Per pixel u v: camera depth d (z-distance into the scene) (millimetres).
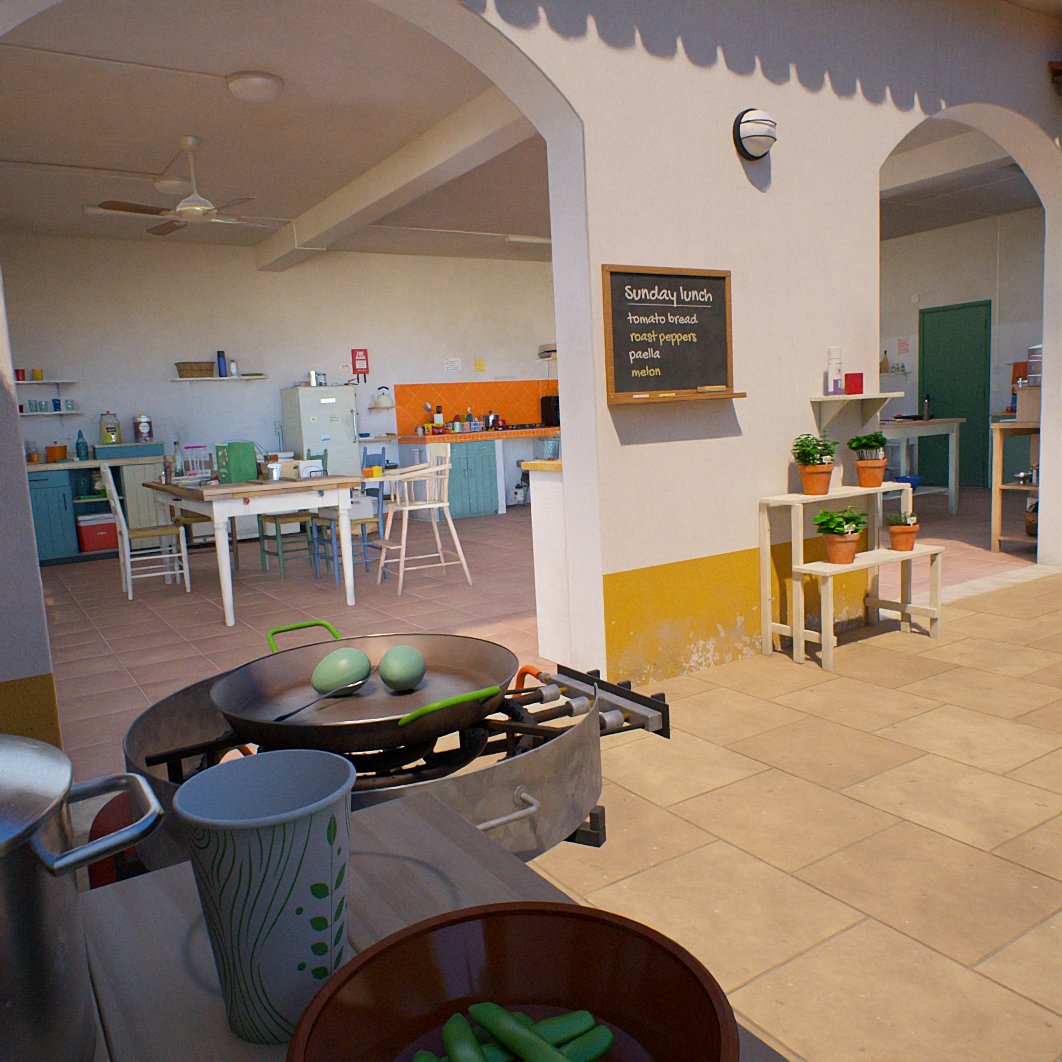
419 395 10193
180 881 536
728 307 3652
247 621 5182
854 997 1666
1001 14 4509
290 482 5177
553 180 3414
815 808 2439
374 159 6273
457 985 394
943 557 5993
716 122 3556
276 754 439
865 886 2039
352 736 943
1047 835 2224
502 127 4978
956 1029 1568
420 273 10081
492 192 7386
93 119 5179
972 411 10059
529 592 5576
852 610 4278
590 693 1324
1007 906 1930
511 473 10956
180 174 6382
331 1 3889
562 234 3406
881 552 3940
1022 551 6055
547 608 3980
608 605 3471
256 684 1182
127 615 5540
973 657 3731
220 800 424
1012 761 2676
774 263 3797
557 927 404
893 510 8525
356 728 937
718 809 2465
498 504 10021
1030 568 5479
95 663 4412
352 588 5466
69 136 5449
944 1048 1524
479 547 7588
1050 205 5268
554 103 3220
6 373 2326
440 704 907
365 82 4839
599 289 3319
